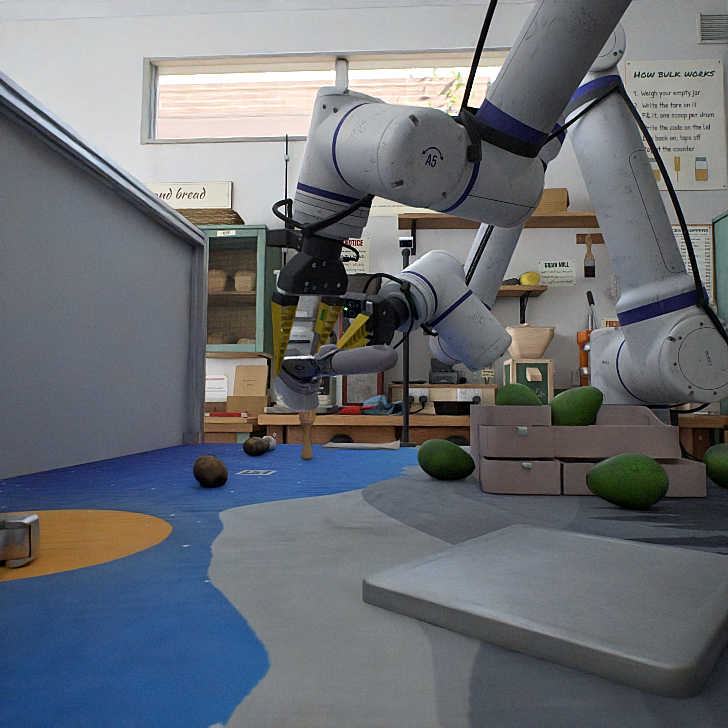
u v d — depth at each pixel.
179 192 3.077
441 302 1.024
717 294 2.886
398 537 0.575
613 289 2.933
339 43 3.095
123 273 1.375
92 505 0.736
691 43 2.989
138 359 1.451
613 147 1.046
